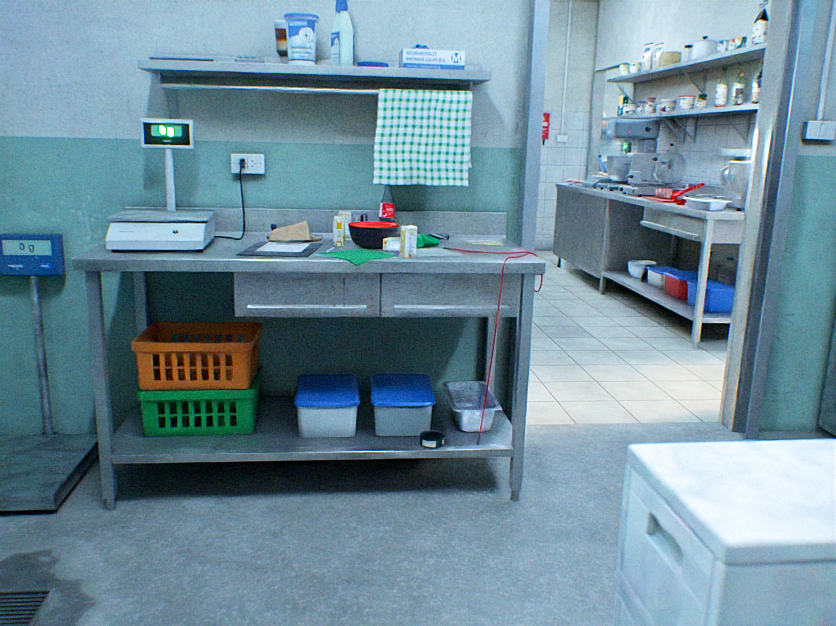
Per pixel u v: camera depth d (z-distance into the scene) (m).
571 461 2.918
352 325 2.985
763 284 3.109
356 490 2.631
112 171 2.759
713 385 3.905
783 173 2.923
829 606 1.028
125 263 2.232
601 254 6.234
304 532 2.340
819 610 1.028
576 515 2.491
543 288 6.453
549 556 2.238
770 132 2.967
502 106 2.841
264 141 2.787
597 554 2.255
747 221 3.138
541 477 2.771
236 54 2.706
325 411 2.551
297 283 2.325
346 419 2.567
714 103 5.656
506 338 3.061
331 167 2.833
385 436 2.605
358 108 2.792
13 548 2.207
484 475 2.776
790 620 1.026
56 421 2.960
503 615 1.951
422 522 2.420
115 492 2.443
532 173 2.827
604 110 10.388
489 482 2.719
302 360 2.999
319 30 2.714
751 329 3.152
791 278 3.122
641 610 1.254
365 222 2.649
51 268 2.732
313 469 2.791
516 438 2.519
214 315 2.922
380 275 2.366
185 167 2.781
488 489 2.664
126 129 2.729
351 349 3.008
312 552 2.228
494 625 1.909
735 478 1.181
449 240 2.825
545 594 2.047
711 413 3.488
